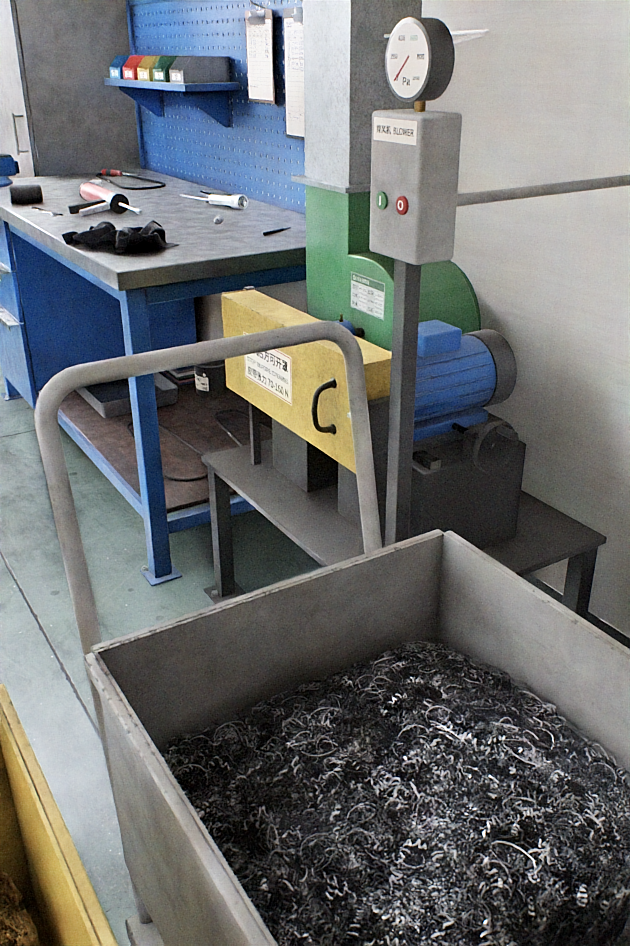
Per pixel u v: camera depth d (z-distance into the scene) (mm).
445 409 1636
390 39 1194
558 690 1062
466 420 1661
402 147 1200
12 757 863
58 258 2465
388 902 812
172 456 2648
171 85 2723
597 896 854
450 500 1619
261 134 2694
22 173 3593
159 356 1078
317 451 1918
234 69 2742
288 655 1125
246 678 1102
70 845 733
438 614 1252
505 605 1113
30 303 3030
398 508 1470
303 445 1910
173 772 987
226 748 1012
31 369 3124
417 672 1108
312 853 866
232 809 938
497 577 1113
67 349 3161
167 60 2859
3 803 978
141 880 1045
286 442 1979
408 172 1202
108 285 2133
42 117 3373
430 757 949
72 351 3174
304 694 1111
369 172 1881
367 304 1910
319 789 923
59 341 3135
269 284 2205
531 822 879
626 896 875
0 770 958
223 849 892
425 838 865
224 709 1102
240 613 1055
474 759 934
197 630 1030
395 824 882
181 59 2745
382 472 1533
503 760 940
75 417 2932
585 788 921
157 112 3278
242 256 2097
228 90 2798
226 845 896
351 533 1788
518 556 1702
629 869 859
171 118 3236
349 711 1029
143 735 850
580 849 859
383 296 1851
